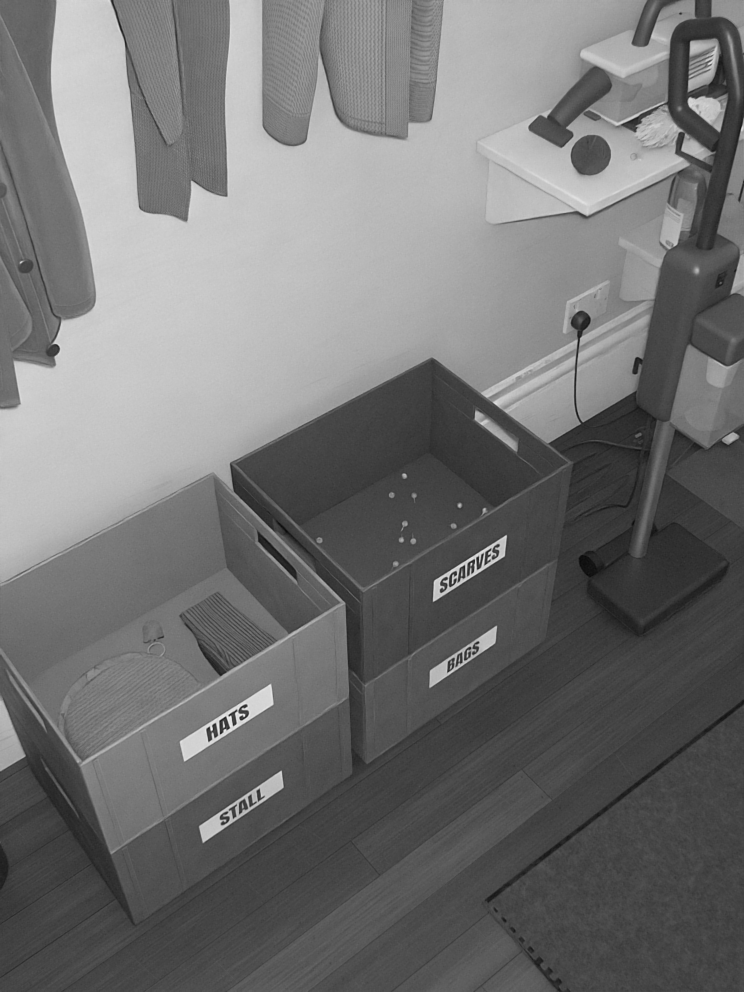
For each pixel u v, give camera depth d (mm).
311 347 1917
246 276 1737
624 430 2580
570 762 1999
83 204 1490
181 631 1896
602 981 1730
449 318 2107
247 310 1778
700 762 1984
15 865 1881
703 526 2376
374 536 2036
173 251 1624
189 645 1876
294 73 1474
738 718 2045
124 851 1647
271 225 1711
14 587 1697
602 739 2030
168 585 1918
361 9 1422
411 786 1970
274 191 1678
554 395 2456
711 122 1891
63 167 1271
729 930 1781
